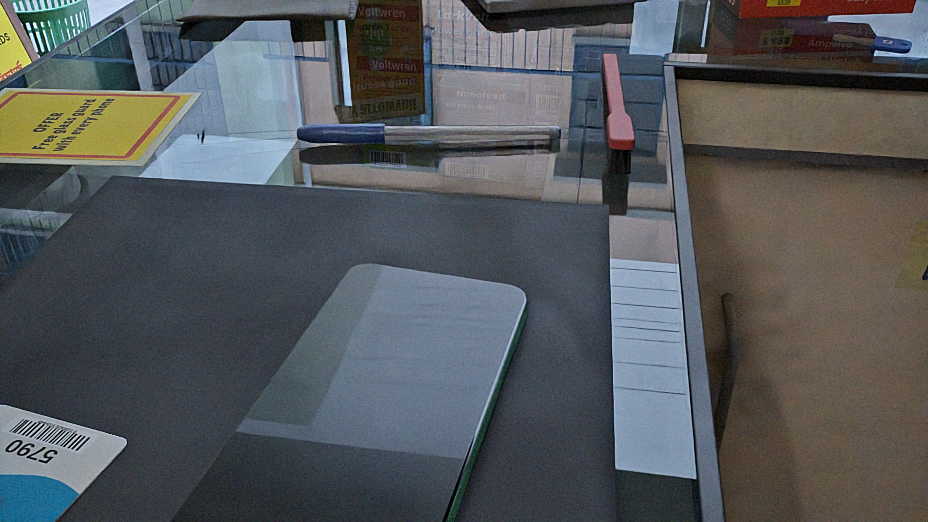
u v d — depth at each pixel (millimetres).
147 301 347
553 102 522
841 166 632
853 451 776
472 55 591
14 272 364
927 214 642
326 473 256
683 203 418
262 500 247
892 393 735
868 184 636
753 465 805
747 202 660
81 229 393
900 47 589
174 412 293
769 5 650
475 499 261
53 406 296
